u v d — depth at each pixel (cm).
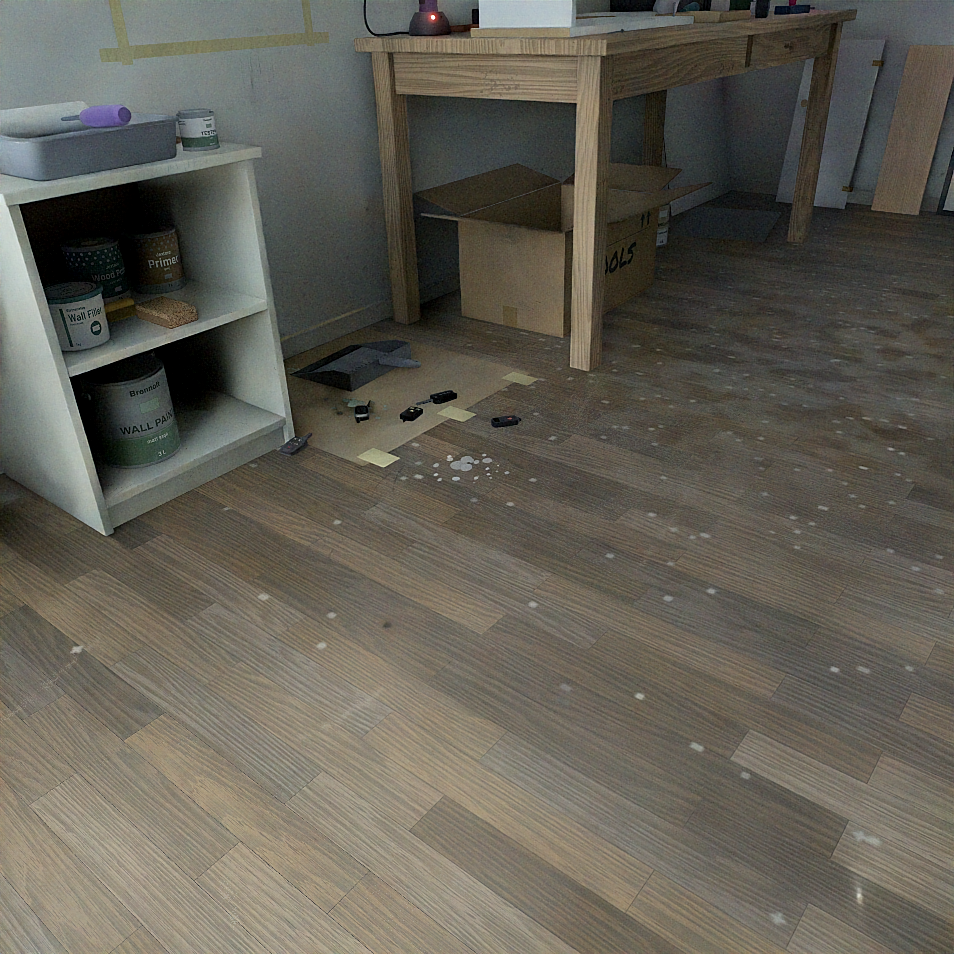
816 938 86.9
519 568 144.0
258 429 178.1
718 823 99.1
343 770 107.7
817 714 113.3
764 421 188.9
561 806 101.9
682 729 111.8
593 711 115.1
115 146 137.8
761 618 130.7
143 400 159.8
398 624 132.3
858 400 196.7
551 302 235.3
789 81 365.0
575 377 213.7
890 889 91.3
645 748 109.2
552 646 126.7
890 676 119.0
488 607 135.2
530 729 112.7
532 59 192.7
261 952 87.5
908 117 337.8
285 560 148.4
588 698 117.2
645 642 126.8
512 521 156.8
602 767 106.8
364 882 94.1
